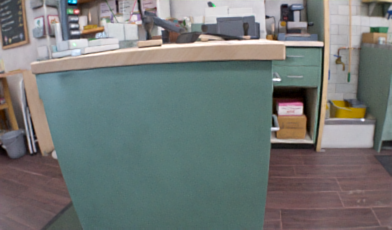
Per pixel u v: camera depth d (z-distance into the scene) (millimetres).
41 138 1973
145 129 506
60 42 521
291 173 1558
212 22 1297
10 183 1519
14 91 2391
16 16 2059
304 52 1606
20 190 1440
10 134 2032
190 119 473
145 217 594
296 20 1686
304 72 1650
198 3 1647
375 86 1730
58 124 569
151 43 512
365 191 1238
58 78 524
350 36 1921
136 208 591
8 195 1368
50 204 1314
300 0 2024
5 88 2069
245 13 1243
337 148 1825
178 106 471
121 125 518
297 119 1798
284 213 1184
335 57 2097
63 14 507
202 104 458
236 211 519
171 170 523
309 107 1936
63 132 573
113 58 468
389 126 1575
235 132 460
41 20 1646
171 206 559
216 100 449
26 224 1113
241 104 440
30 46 2132
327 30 1523
